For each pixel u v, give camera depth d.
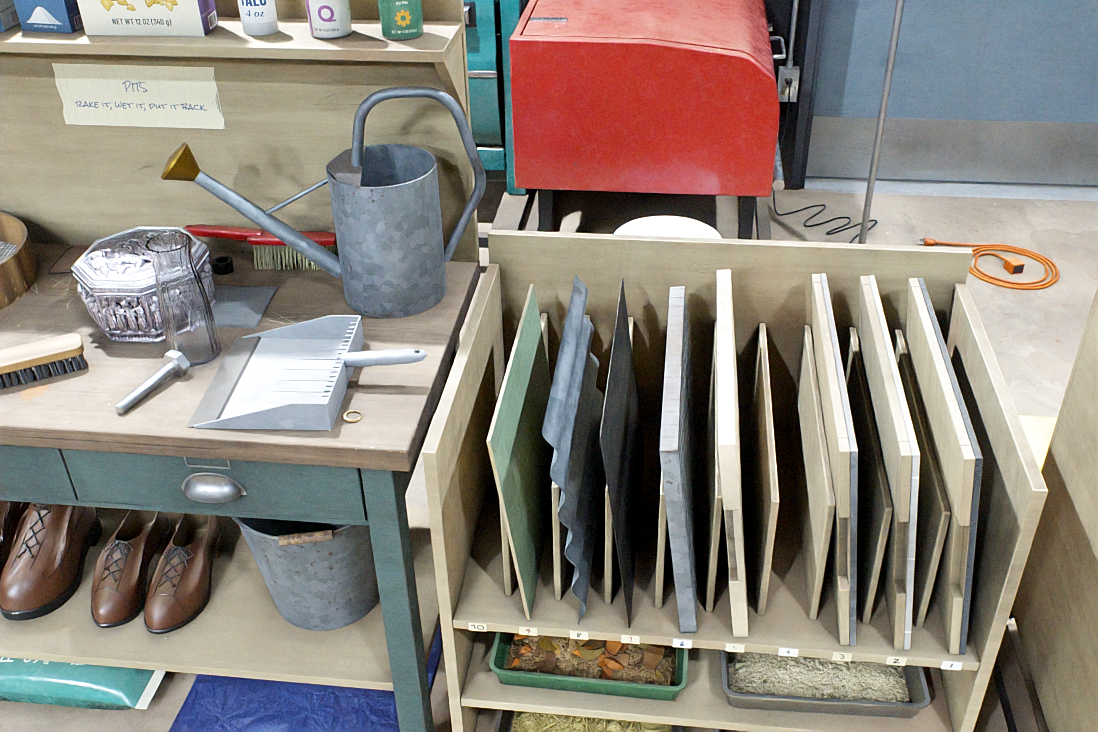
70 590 2.097
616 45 2.886
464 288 1.909
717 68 2.887
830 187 4.105
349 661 1.956
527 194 3.773
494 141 3.664
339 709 2.134
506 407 1.624
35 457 1.679
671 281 1.961
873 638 1.667
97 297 1.730
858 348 1.907
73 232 2.059
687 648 1.838
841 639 1.648
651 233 3.128
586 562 1.740
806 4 3.718
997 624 1.575
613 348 1.676
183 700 2.164
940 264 1.878
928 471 1.648
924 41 3.827
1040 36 3.770
